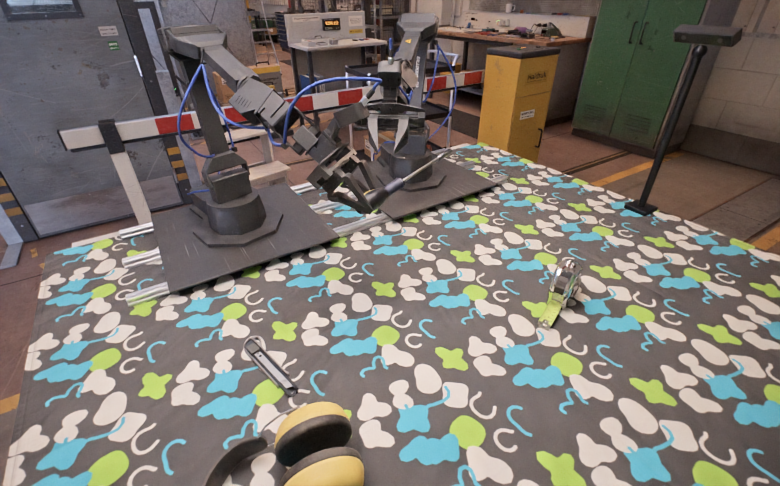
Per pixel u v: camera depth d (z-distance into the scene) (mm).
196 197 1037
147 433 560
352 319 746
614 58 3640
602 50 3711
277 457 485
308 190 1224
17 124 2328
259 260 870
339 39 4313
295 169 3599
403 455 527
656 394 598
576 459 519
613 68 3674
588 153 3804
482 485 494
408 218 1070
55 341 713
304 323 740
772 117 3220
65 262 923
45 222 2621
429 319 743
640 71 3487
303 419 486
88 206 2709
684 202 2922
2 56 2169
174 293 821
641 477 498
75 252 958
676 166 3495
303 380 632
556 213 1078
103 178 2680
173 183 2927
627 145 3820
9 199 2467
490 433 551
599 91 3848
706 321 725
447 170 1278
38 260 2436
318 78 4091
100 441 552
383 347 687
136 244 984
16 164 2409
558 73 4226
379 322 738
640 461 515
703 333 701
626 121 3710
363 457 526
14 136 2346
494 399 596
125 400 607
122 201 2804
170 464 523
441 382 624
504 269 869
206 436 555
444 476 504
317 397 605
